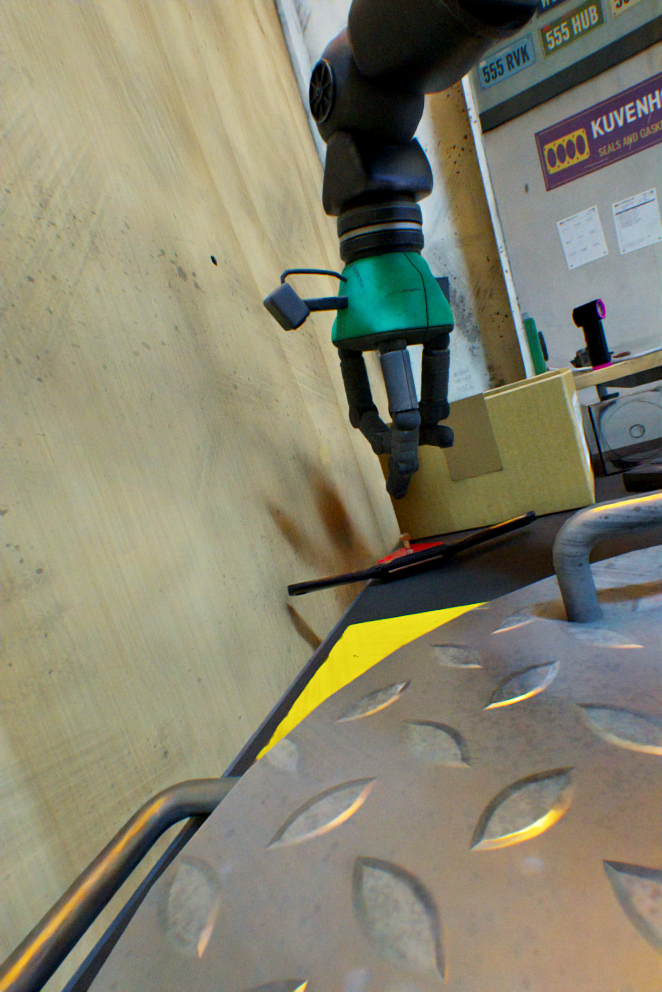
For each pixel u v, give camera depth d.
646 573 0.184
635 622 0.153
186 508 0.342
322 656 0.303
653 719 0.112
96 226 0.327
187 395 0.373
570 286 3.029
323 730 0.148
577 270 3.000
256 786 0.132
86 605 0.253
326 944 0.085
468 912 0.082
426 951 0.079
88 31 0.371
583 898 0.079
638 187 2.828
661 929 0.072
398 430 0.348
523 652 0.157
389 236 0.332
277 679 0.392
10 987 0.128
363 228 0.334
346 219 0.339
